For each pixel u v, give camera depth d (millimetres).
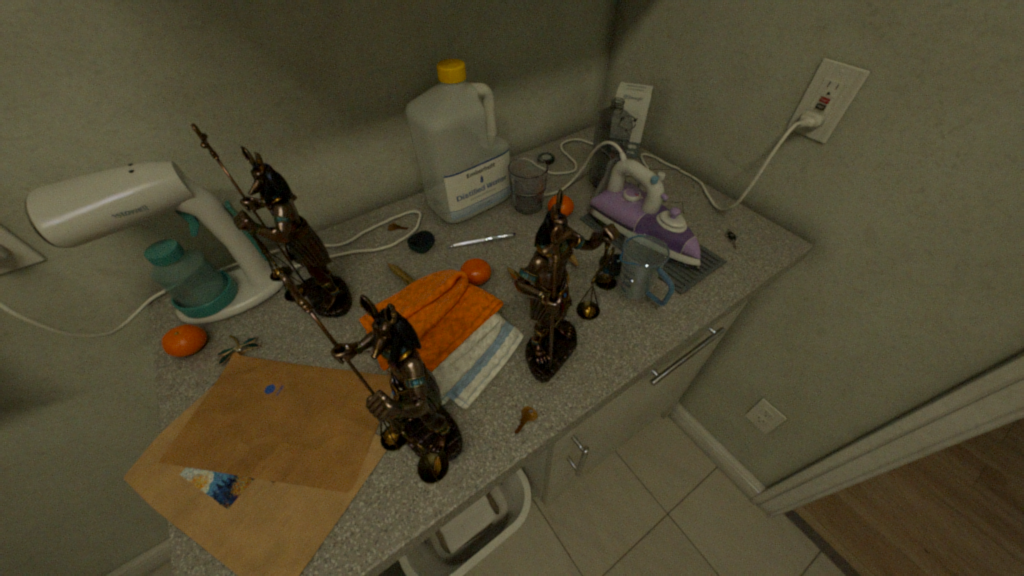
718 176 858
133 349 741
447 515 462
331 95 663
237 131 619
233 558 431
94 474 864
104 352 714
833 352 823
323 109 669
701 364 1135
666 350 595
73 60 481
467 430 520
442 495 470
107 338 702
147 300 666
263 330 631
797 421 984
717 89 775
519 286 444
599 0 844
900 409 763
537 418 529
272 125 641
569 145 988
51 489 827
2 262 556
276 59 591
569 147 982
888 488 1294
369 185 806
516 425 524
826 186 694
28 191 529
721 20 714
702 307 648
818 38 612
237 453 504
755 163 779
